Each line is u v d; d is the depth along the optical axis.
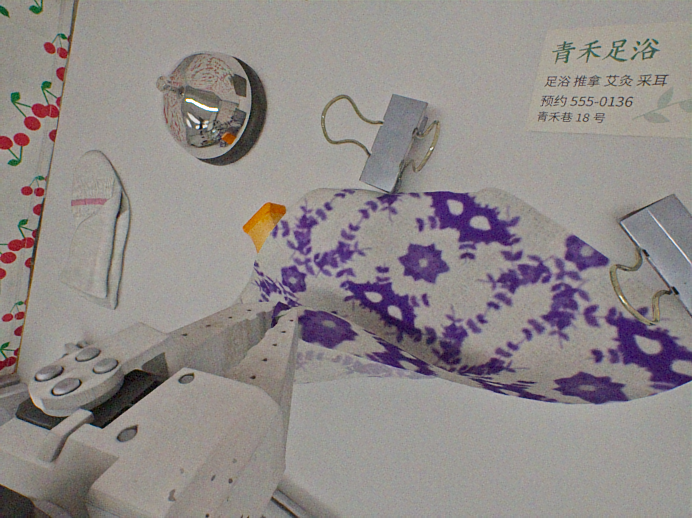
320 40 0.253
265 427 0.092
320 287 0.230
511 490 0.203
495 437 0.206
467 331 0.211
